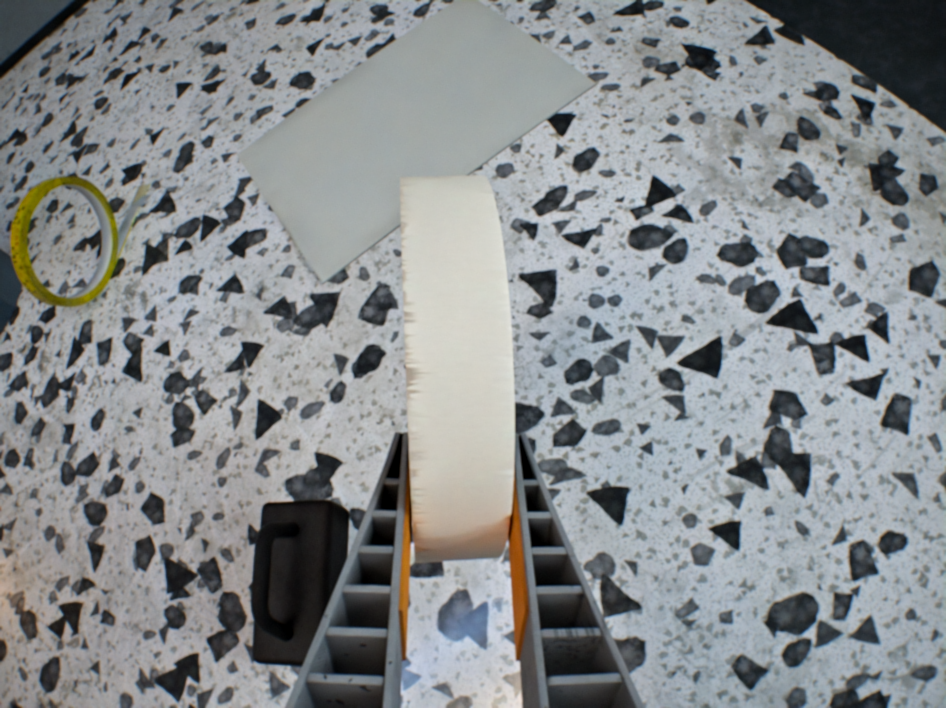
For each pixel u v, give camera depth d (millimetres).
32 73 666
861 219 337
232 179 478
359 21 516
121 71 596
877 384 301
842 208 342
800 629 268
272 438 380
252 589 289
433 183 182
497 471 158
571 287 368
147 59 590
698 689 270
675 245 361
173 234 473
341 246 421
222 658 334
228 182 478
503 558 319
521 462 188
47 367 458
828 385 308
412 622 317
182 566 362
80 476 408
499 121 428
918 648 248
